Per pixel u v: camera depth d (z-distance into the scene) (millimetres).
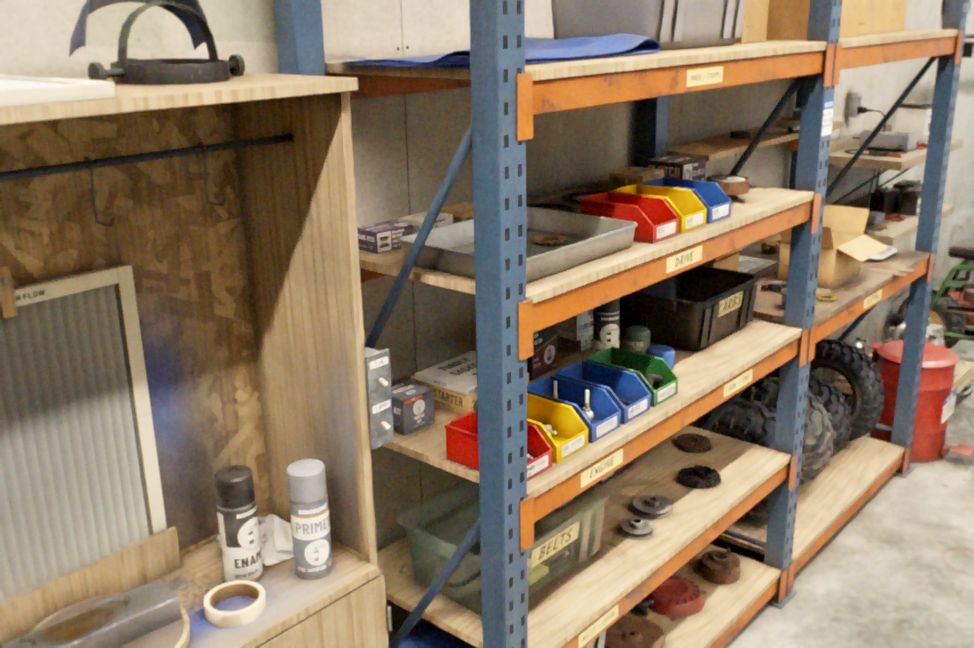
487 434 1720
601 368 2212
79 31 1405
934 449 3816
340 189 1530
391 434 1697
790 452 2789
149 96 1218
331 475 1736
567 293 1779
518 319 1663
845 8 2683
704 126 3203
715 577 2834
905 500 3539
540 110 1617
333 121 1502
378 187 2142
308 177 1574
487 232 1603
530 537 1818
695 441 2870
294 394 1750
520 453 1746
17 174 1254
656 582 2286
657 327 2548
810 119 2515
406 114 2165
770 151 3620
